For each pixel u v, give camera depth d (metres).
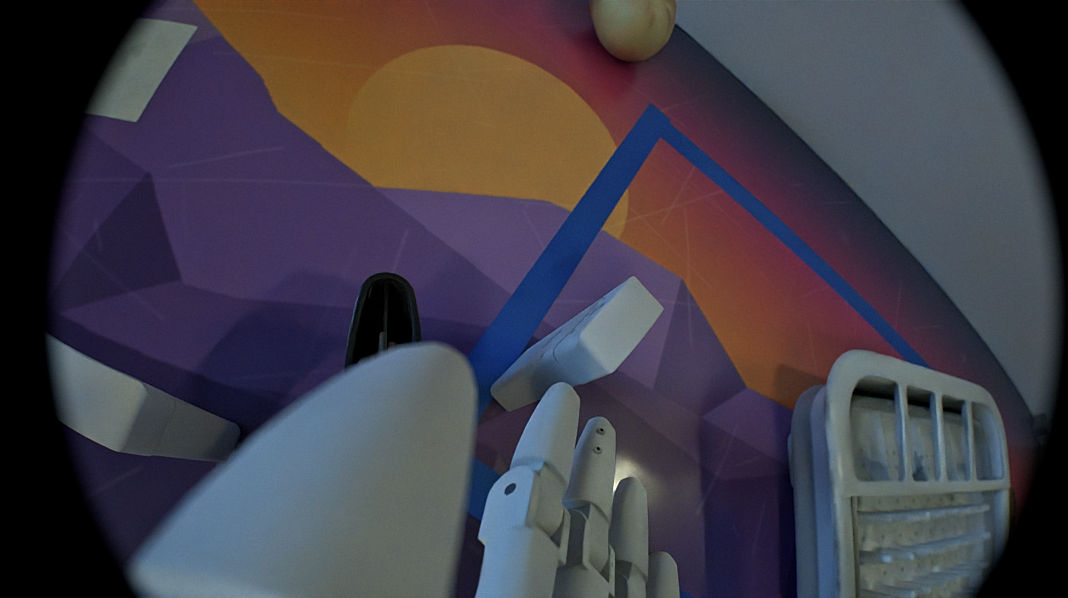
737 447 0.319
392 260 0.260
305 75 0.276
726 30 0.464
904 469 0.286
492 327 0.272
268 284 0.227
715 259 0.375
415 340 0.154
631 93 0.405
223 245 0.224
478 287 0.277
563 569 0.090
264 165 0.246
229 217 0.229
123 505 0.167
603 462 0.117
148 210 0.212
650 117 0.403
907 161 0.467
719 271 0.372
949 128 0.416
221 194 0.231
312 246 0.244
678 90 0.438
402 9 0.328
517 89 0.347
